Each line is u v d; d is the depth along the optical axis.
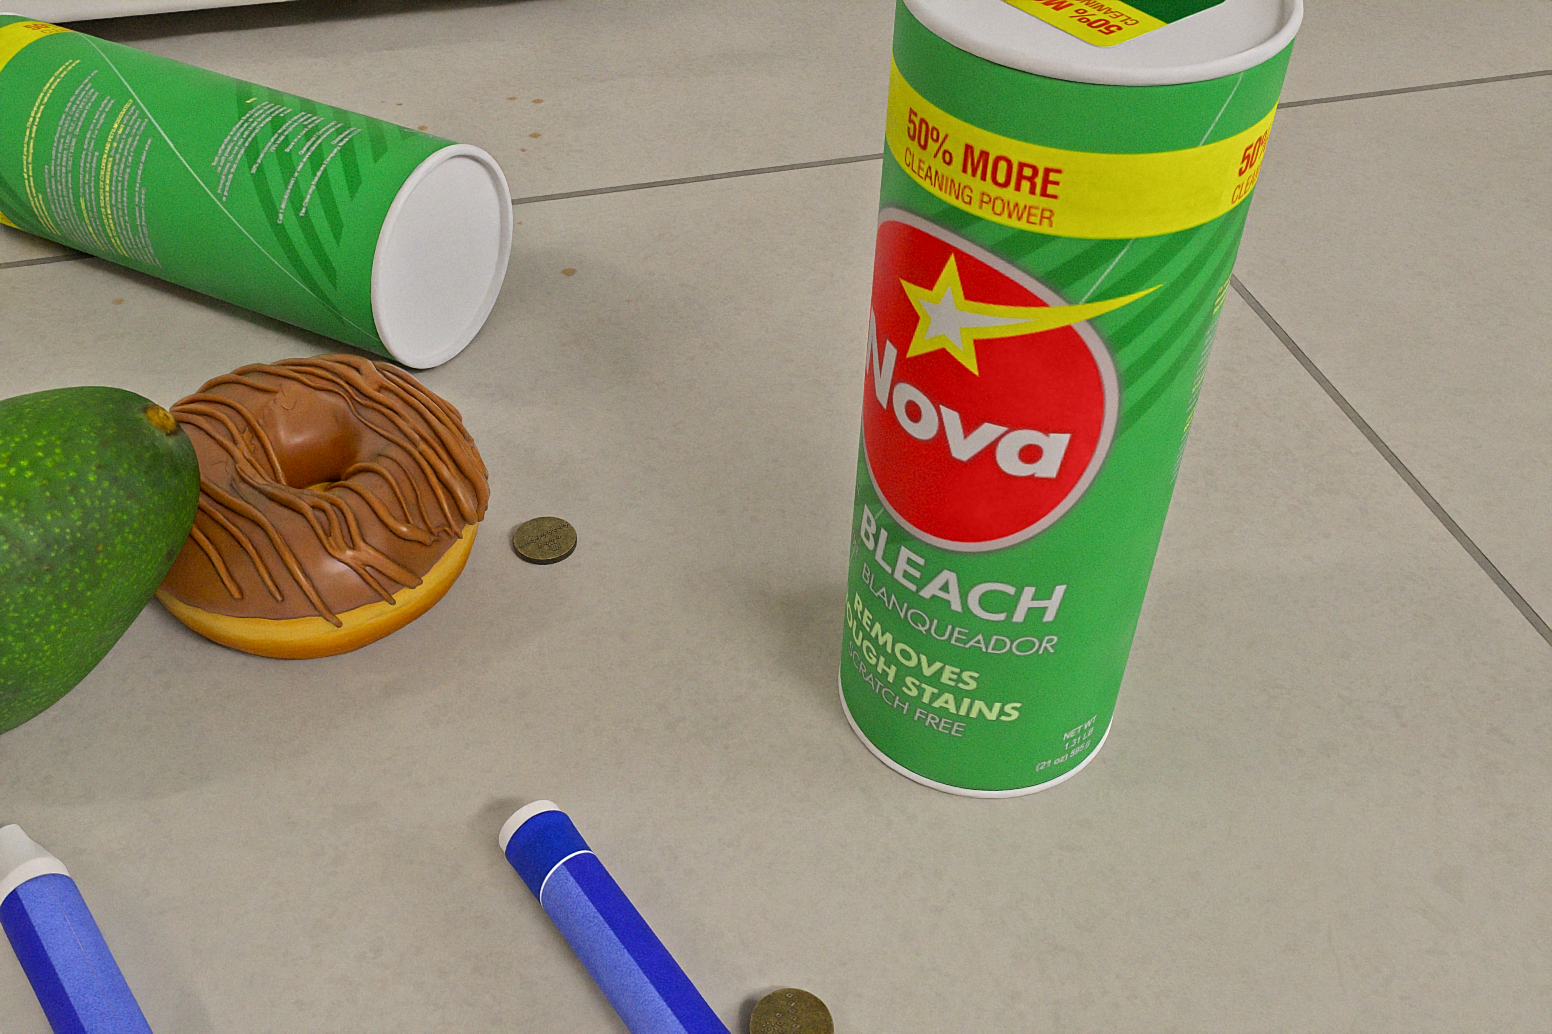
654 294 0.497
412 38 0.627
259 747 0.358
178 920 0.324
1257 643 0.389
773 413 0.453
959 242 0.261
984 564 0.303
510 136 0.570
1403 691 0.379
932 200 0.261
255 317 0.483
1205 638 0.390
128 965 0.316
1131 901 0.333
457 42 0.625
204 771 0.353
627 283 0.501
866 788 0.353
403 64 0.610
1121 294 0.259
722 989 0.315
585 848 0.322
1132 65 0.237
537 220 0.528
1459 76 0.623
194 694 0.369
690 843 0.341
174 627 0.385
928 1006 0.313
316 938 0.321
